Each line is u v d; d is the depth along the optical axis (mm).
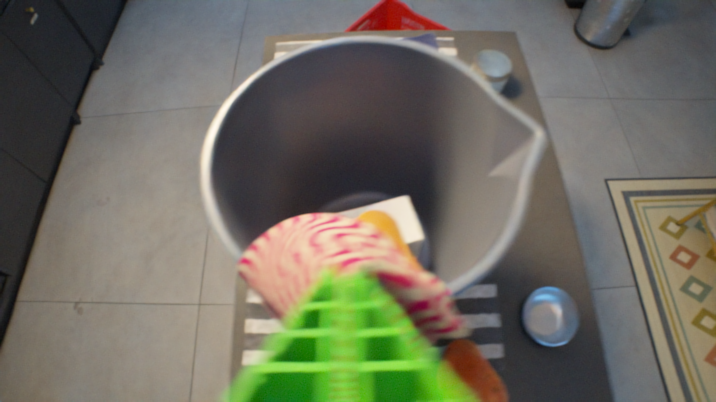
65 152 1732
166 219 1561
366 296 135
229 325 1374
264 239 308
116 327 1376
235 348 569
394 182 628
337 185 636
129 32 2081
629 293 1366
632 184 1558
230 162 416
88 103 1859
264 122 461
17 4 1412
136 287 1441
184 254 1494
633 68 1854
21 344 1351
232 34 2019
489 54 735
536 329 561
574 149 1645
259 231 478
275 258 263
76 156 1719
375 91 498
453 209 542
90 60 1857
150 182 1640
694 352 1257
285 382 97
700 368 1234
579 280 593
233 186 420
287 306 226
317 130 535
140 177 1653
